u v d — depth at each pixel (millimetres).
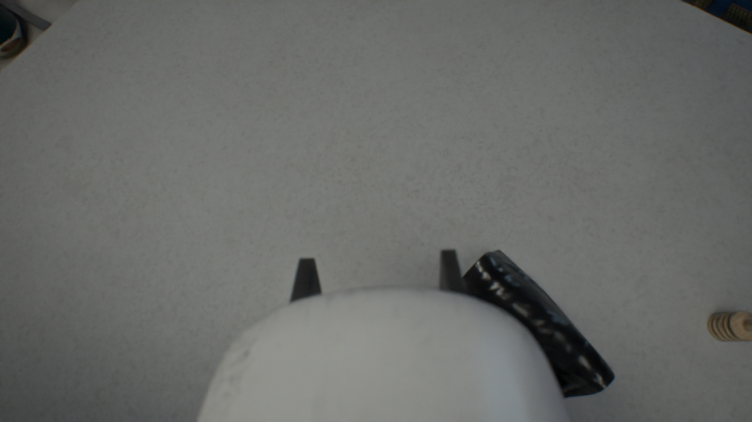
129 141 389
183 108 394
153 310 338
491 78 373
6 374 334
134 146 387
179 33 422
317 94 385
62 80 419
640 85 358
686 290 305
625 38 373
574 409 289
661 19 376
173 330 332
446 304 80
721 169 330
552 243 325
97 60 422
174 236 356
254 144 375
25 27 602
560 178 340
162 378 321
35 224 372
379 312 76
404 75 382
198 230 355
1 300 353
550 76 368
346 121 374
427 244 334
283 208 354
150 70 411
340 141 368
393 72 384
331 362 68
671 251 315
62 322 342
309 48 401
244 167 369
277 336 77
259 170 367
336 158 364
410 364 67
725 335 282
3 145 402
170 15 431
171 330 332
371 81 384
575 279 315
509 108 363
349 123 373
